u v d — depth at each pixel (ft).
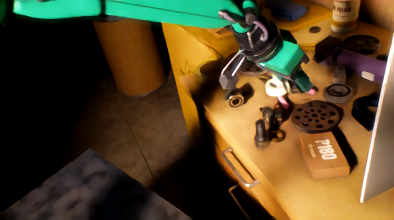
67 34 8.968
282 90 2.766
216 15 1.529
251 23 1.628
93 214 2.512
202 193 5.890
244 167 2.917
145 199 2.534
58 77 10.113
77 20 10.512
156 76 8.488
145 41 7.879
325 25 3.684
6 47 8.206
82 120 8.200
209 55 3.732
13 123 8.592
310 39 3.511
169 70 9.367
